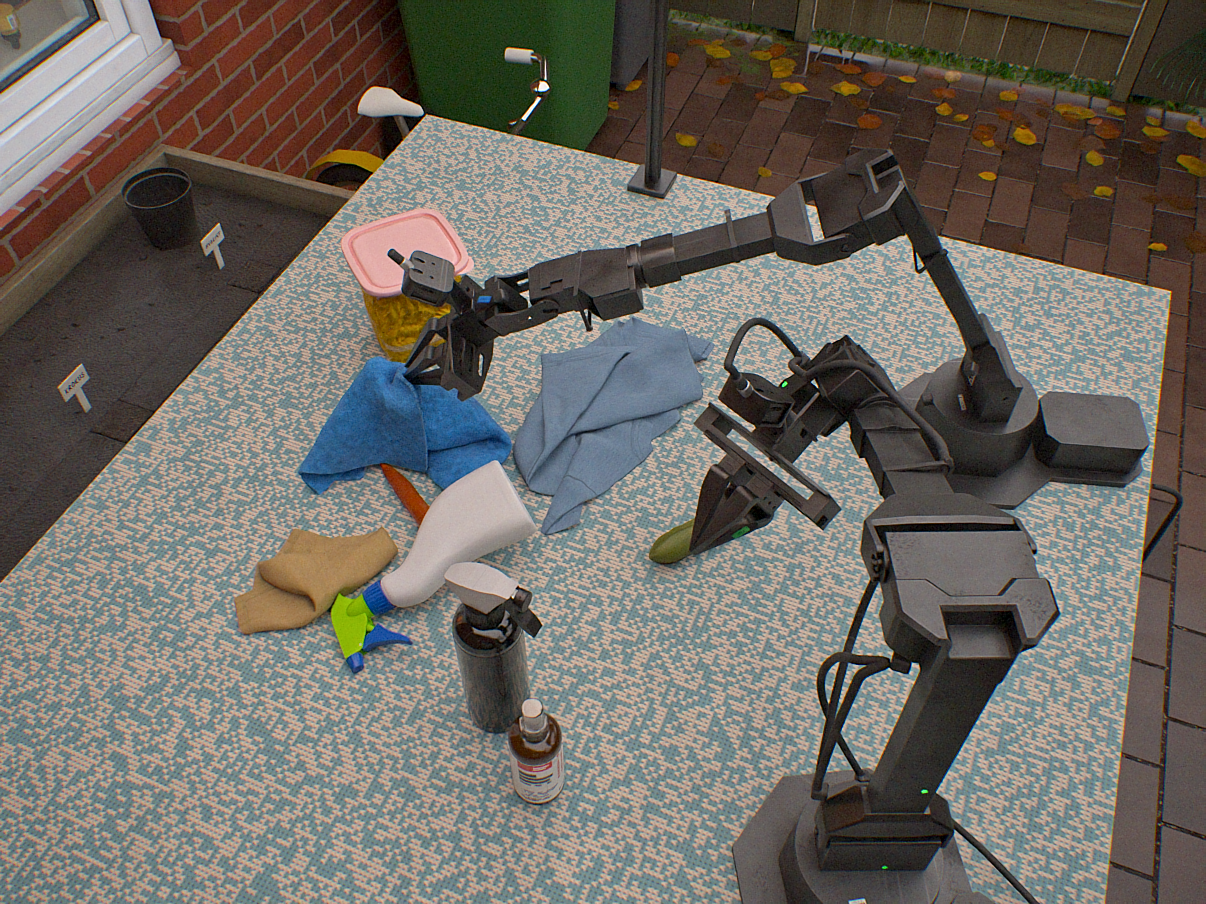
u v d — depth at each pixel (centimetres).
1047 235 290.8
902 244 155.9
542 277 110.6
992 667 65.4
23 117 199.5
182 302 203.8
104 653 114.3
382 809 102.9
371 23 291.5
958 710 69.8
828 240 101.5
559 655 113.4
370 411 123.3
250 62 248.4
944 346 142.3
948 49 342.5
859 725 107.8
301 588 114.7
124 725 108.9
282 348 143.8
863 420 84.0
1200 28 308.6
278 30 254.8
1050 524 123.5
